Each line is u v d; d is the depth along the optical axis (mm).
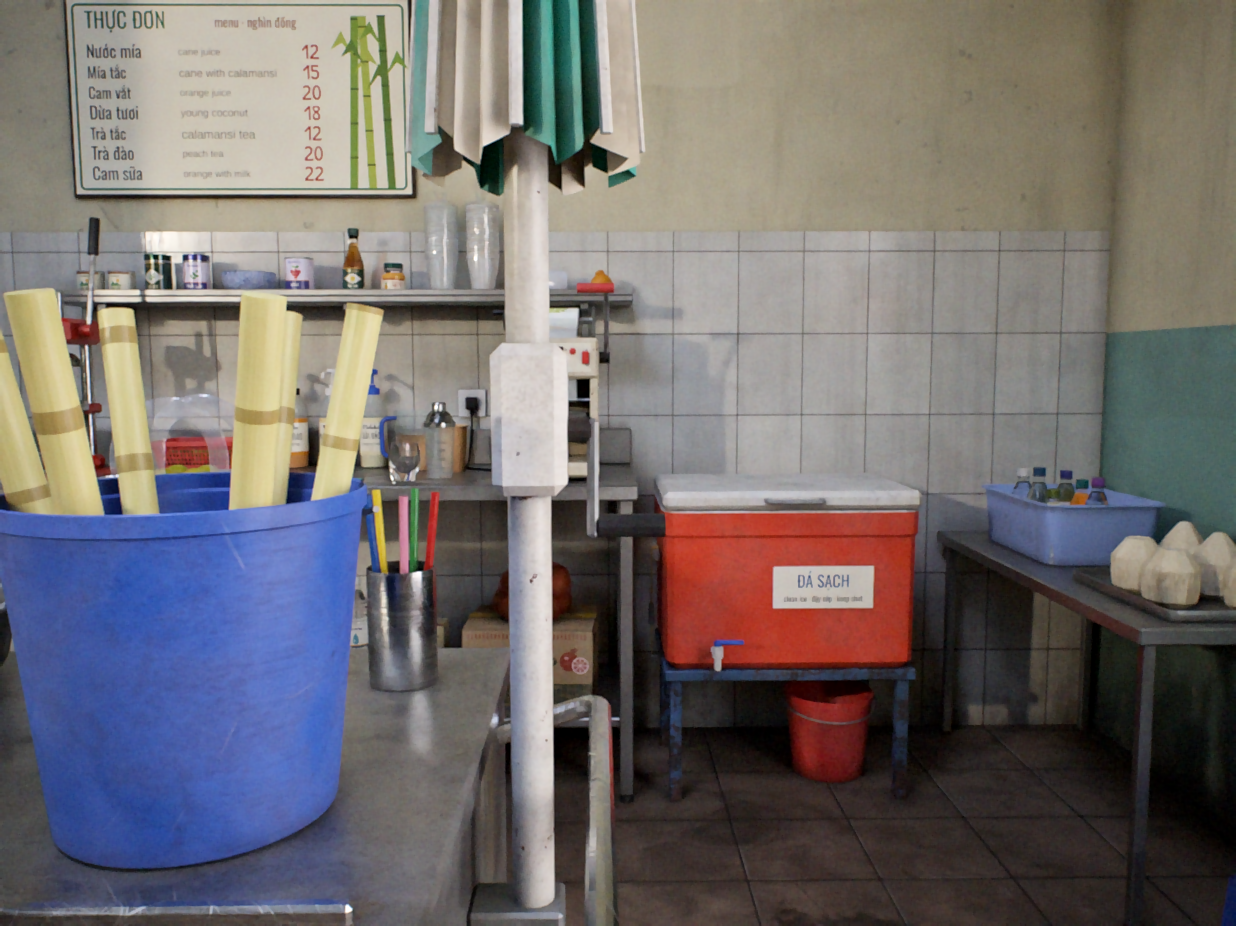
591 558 3107
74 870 693
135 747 670
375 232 3000
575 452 2776
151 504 838
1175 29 2703
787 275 3029
